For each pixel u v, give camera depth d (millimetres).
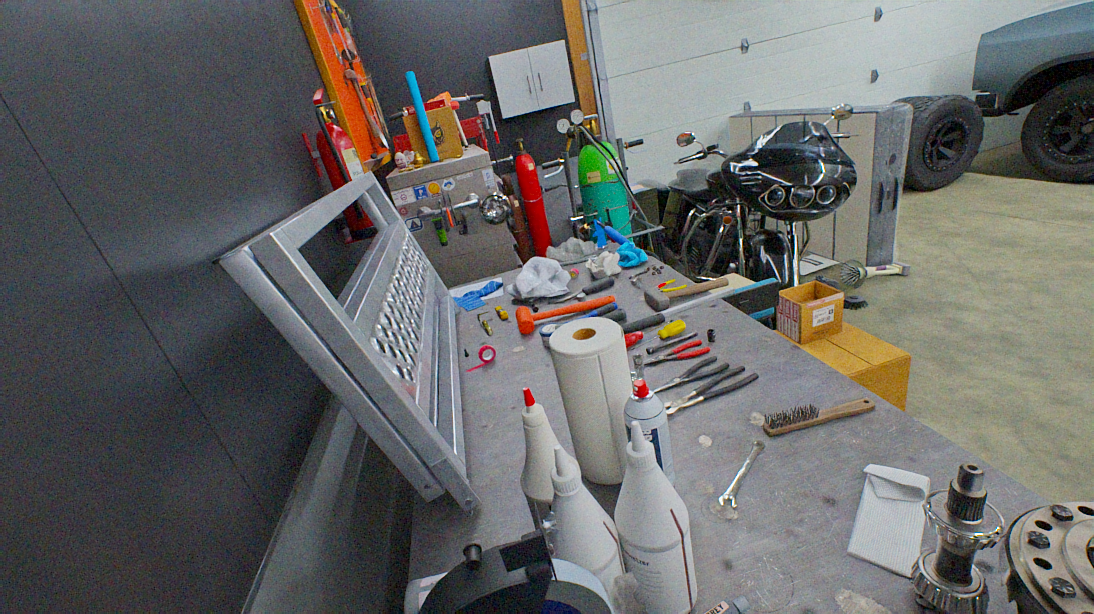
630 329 1285
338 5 3022
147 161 677
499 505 833
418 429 761
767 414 893
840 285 3073
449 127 2354
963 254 3091
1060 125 3769
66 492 428
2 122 470
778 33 4133
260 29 1345
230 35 1114
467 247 2330
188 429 605
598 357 716
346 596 894
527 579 430
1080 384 1904
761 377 998
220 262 609
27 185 477
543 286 1637
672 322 1300
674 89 4120
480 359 1304
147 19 782
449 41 3709
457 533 796
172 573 517
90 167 567
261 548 683
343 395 712
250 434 736
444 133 2359
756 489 746
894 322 2570
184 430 597
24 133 493
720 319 1258
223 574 593
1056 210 3380
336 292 1348
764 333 1150
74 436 451
